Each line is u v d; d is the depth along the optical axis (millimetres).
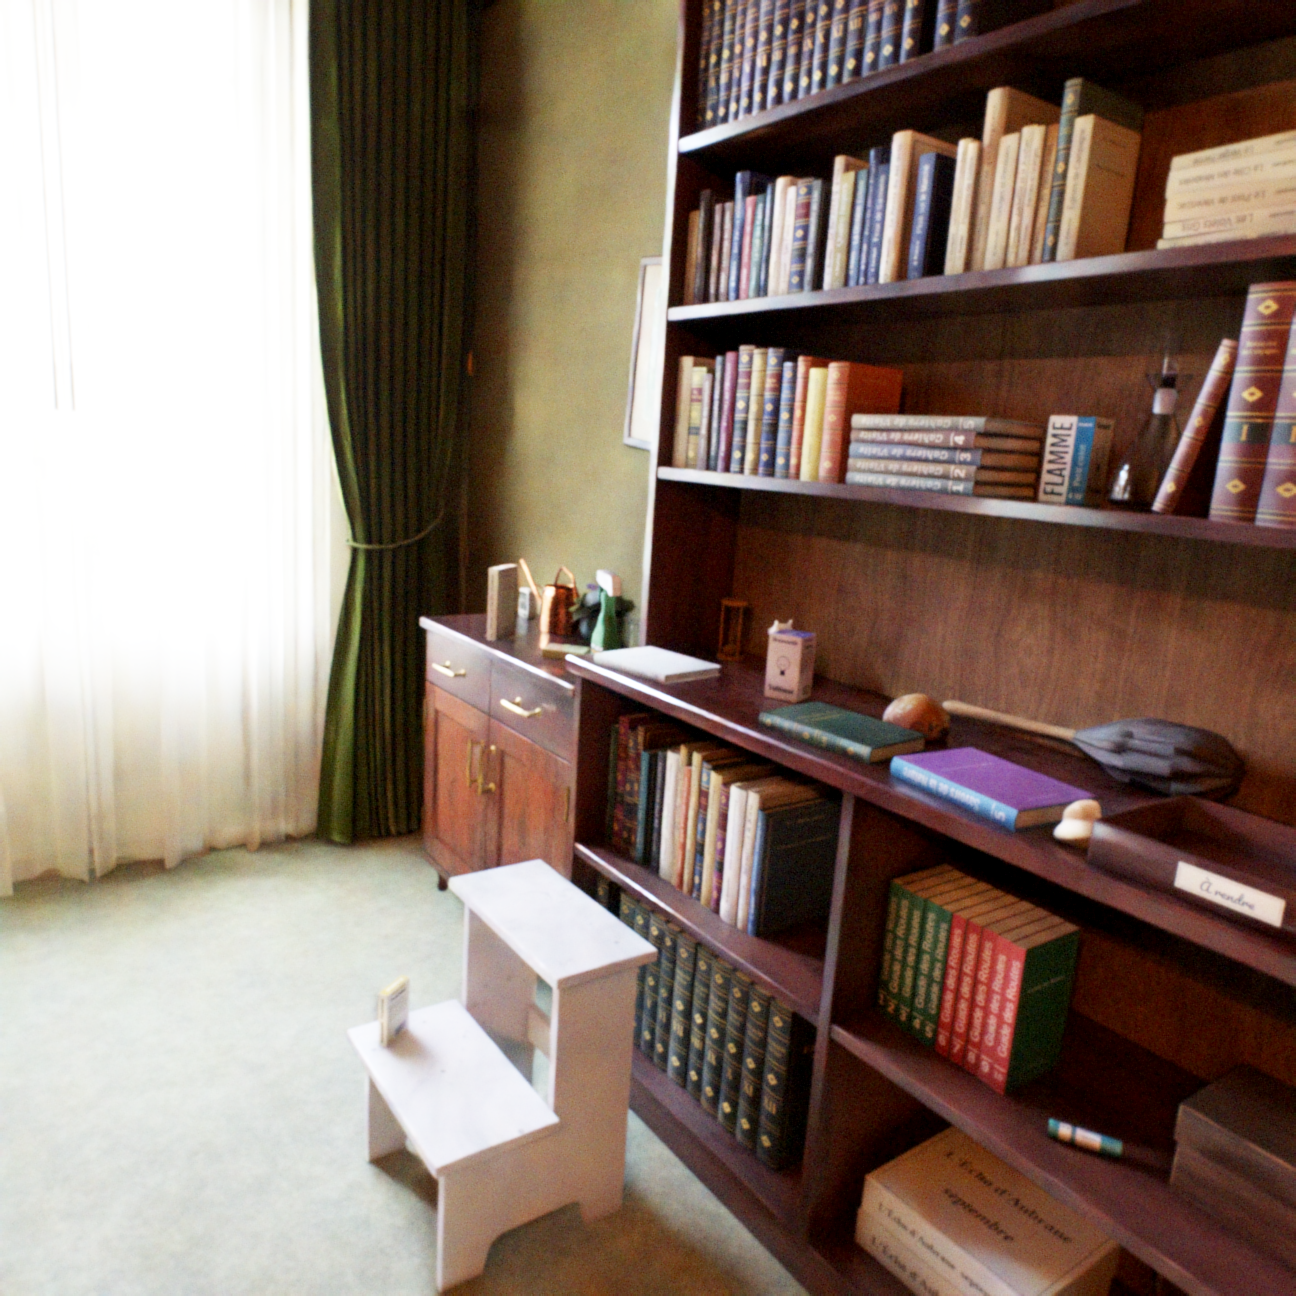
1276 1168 1061
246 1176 1745
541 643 2472
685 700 1691
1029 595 1555
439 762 2721
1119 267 1182
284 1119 1893
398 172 2809
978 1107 1287
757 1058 1690
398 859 3063
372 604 3037
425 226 2894
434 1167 1454
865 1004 1494
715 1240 1671
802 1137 1700
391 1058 1695
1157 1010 1429
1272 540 1064
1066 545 1498
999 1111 1281
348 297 2795
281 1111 1915
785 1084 1645
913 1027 1437
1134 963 1453
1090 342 1446
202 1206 1673
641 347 2382
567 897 1778
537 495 2894
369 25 2690
